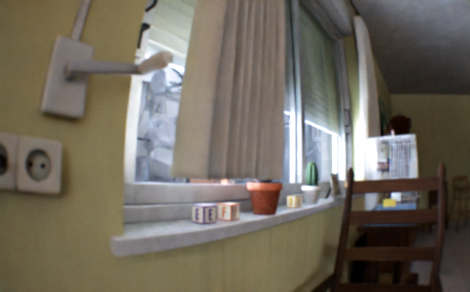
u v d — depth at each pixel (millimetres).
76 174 340
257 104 637
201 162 490
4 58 242
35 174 267
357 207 1643
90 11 360
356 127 1930
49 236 287
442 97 4006
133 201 522
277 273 772
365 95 1781
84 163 353
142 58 563
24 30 265
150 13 580
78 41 321
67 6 323
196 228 512
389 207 1001
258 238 701
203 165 491
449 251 2390
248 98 608
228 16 584
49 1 294
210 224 567
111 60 399
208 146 500
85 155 356
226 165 577
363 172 1704
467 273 1590
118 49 410
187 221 588
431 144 3989
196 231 494
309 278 974
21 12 255
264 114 656
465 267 1744
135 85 547
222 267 577
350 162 1891
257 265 689
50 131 310
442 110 3982
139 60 556
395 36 2422
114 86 404
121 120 413
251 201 762
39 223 278
